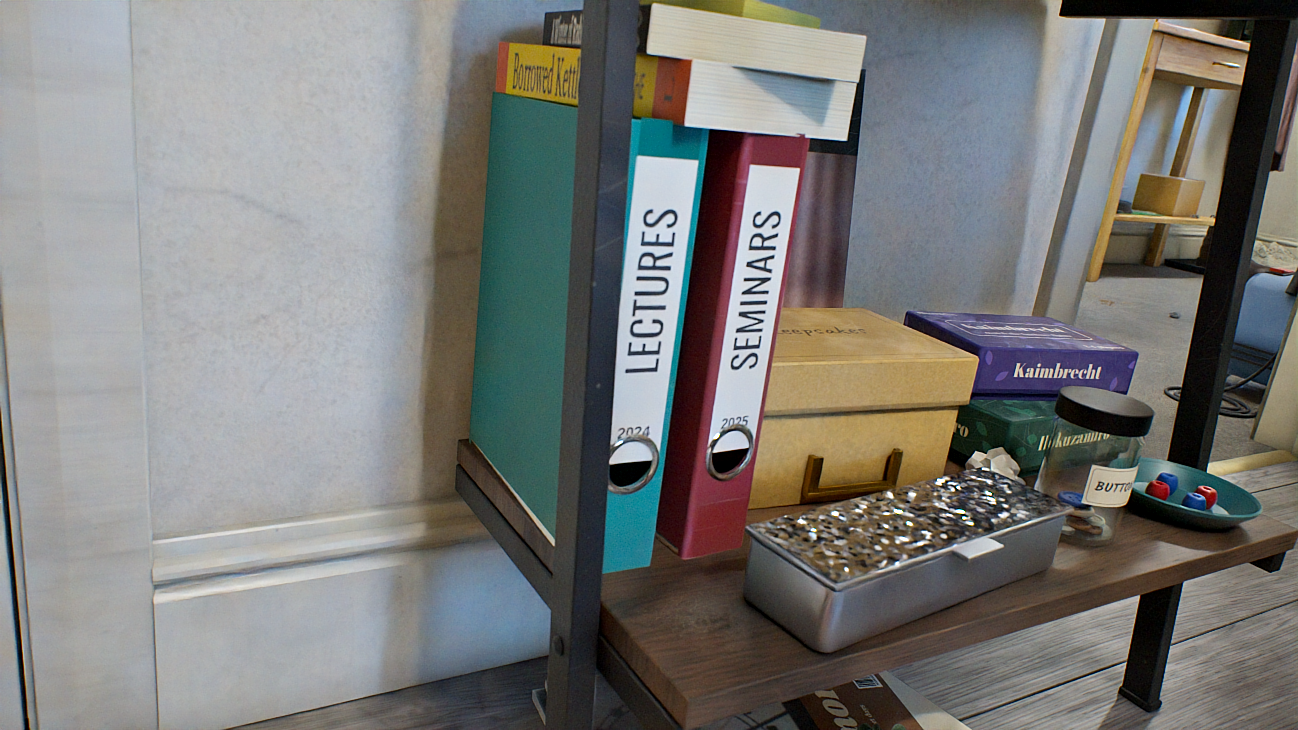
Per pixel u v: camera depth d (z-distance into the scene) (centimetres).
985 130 83.0
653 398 46.6
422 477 65.6
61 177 47.9
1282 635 92.2
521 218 53.2
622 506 47.9
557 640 46.3
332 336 59.2
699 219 47.8
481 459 60.8
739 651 43.4
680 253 44.7
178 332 54.6
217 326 55.6
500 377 57.3
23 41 45.5
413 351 62.3
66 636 55.4
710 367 48.0
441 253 61.1
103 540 54.6
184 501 57.8
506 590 70.2
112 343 51.6
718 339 47.5
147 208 51.8
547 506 51.4
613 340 42.8
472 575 68.2
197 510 58.4
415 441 64.5
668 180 43.1
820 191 73.3
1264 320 175.7
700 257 47.9
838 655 44.1
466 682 70.1
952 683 77.6
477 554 67.8
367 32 54.6
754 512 58.1
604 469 44.1
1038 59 83.5
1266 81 66.9
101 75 47.4
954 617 48.7
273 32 52.2
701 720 40.2
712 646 43.5
